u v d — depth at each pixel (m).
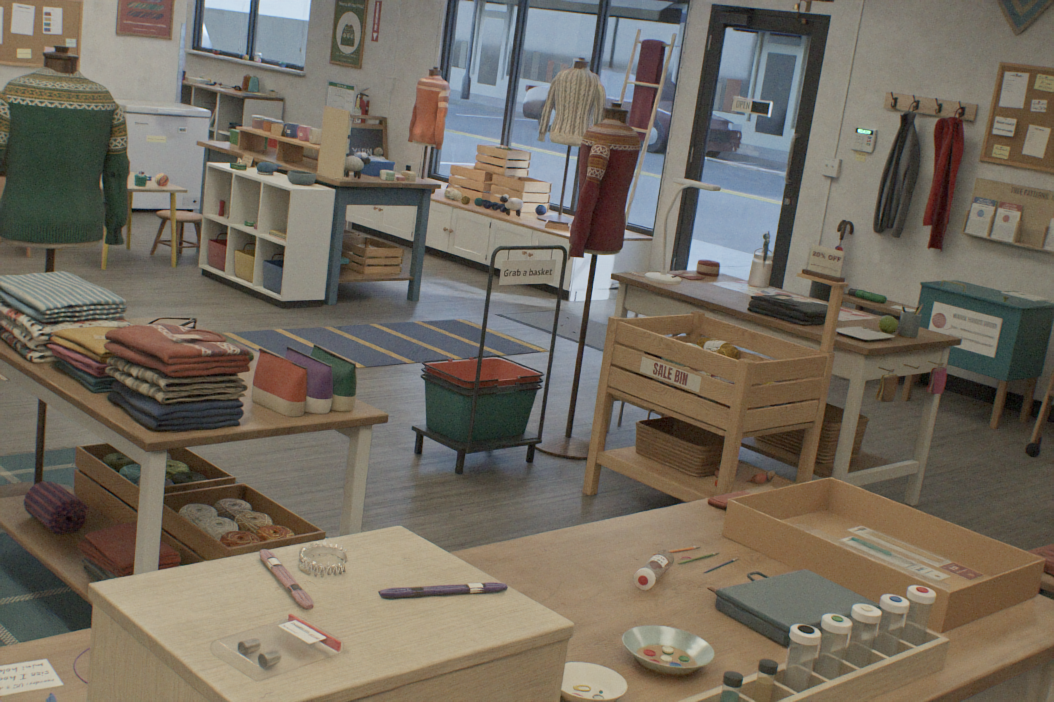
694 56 9.613
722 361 4.980
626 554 2.430
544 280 5.563
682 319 5.661
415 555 1.584
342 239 8.345
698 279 6.434
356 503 3.831
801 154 9.004
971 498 6.169
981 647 2.228
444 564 1.569
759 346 5.496
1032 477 6.647
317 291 8.269
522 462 5.828
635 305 6.256
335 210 8.286
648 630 2.068
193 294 8.210
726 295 6.096
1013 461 6.895
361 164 8.366
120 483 4.120
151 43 11.158
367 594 1.460
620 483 5.721
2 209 4.323
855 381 5.404
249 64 13.720
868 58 8.592
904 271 8.495
